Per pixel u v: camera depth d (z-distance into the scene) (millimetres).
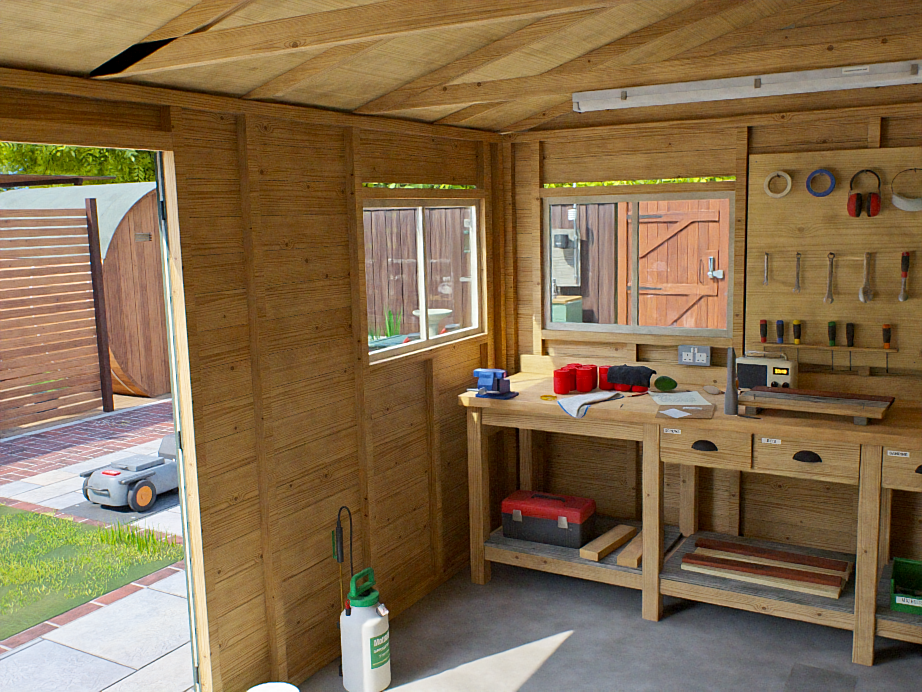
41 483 6018
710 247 8525
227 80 2775
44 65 2312
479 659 3493
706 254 8530
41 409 7689
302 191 3278
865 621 3349
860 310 3769
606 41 3482
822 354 3870
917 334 3674
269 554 3178
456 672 3399
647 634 3662
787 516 4105
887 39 2524
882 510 3762
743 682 3274
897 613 3332
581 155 4352
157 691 3321
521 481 4616
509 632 3711
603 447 4514
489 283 4464
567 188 4365
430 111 3778
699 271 8541
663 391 4036
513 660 3479
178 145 2709
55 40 2191
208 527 2900
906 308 3681
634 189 4198
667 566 3823
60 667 3521
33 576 4430
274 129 3133
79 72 2414
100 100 2517
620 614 3848
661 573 3752
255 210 3009
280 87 2860
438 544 4169
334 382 3502
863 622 3354
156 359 8964
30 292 7541
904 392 3724
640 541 4014
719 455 3536
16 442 7167
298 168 3253
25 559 4657
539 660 3473
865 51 2556
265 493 3145
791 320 3914
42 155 20234
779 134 3888
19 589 4260
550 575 4278
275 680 3254
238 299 3026
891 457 3222
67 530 5078
